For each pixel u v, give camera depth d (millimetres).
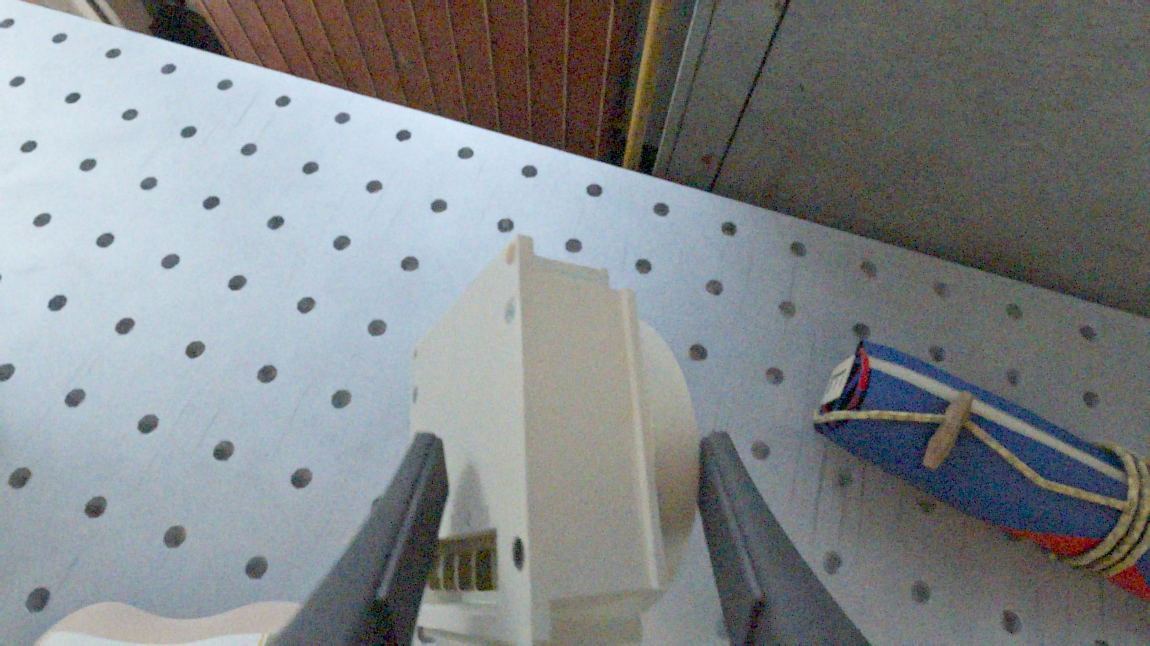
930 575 325
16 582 305
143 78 449
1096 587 325
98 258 385
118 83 446
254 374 357
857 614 315
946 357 380
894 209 543
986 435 292
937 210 527
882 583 322
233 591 308
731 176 578
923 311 393
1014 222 509
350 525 324
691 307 387
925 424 300
